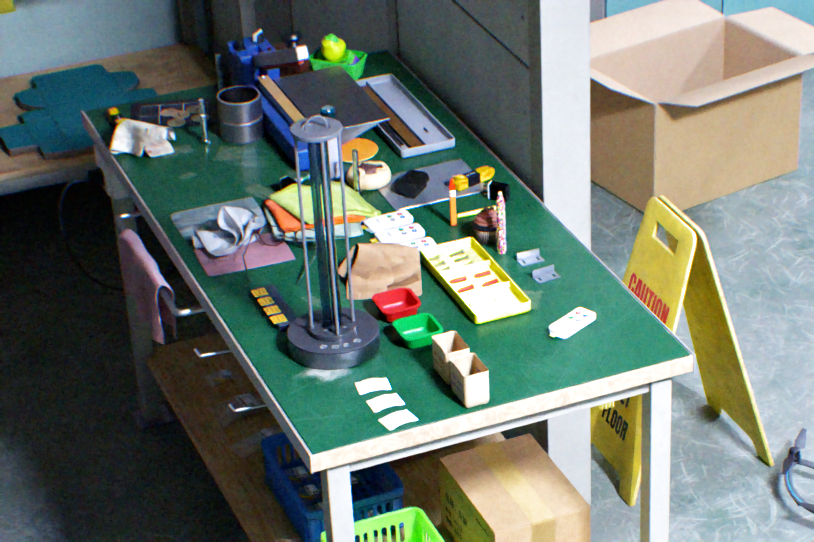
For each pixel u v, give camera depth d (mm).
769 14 6097
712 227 5754
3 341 5343
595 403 3748
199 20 6376
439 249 4052
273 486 4462
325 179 3576
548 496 4159
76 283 5577
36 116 5904
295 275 4007
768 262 5590
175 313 4007
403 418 3585
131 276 4284
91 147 5744
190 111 4594
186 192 4295
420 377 3702
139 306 4202
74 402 5103
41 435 4989
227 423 4687
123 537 4651
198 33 6329
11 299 5515
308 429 3576
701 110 5704
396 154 4415
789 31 5987
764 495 4729
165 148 4447
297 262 4048
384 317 3853
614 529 4637
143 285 4173
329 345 3728
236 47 4614
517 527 4081
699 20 6035
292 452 4502
